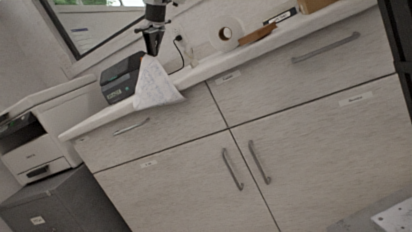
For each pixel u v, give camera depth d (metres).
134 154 0.885
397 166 0.650
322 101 0.637
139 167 0.903
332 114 0.643
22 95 1.428
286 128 0.692
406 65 0.327
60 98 1.102
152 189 0.930
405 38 0.312
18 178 1.212
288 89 0.648
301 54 0.606
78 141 0.935
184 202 0.911
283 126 0.692
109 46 1.330
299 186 0.754
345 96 0.617
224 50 0.775
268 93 0.666
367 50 0.566
